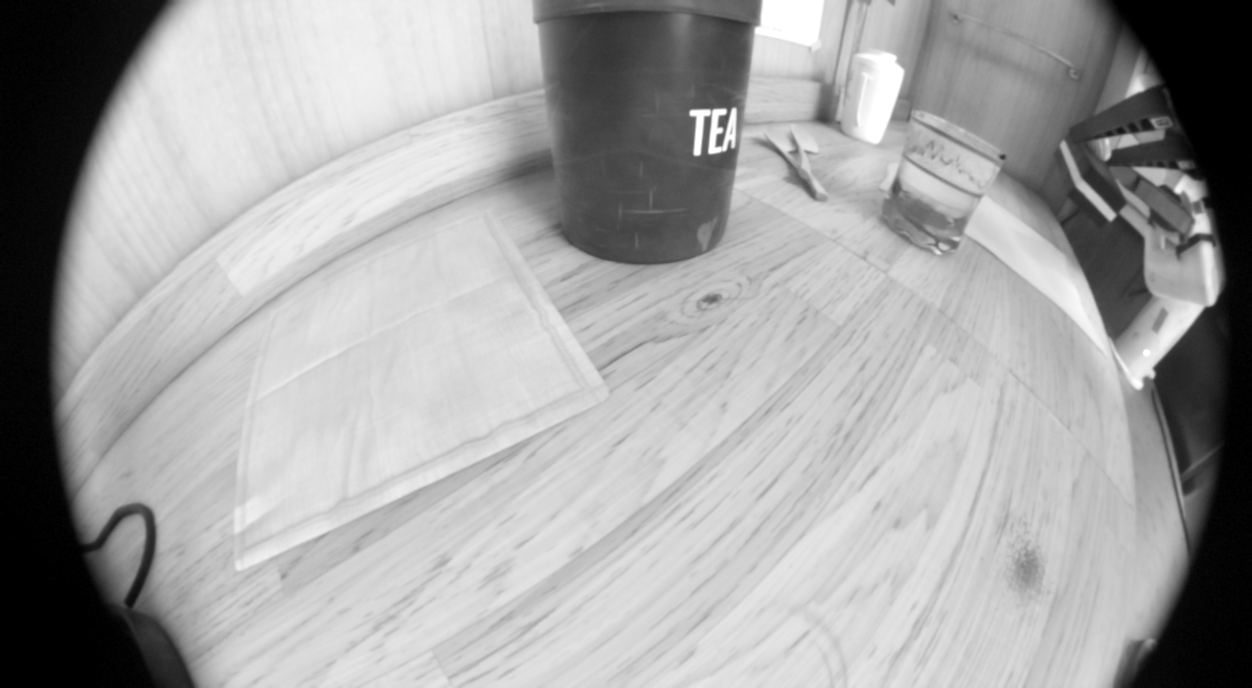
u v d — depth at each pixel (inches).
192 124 2.89
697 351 5.70
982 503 3.70
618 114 4.81
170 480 3.12
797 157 12.74
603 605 3.33
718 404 5.06
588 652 2.97
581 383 5.24
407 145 7.57
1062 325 6.64
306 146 5.89
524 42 8.06
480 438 4.60
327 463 4.12
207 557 2.56
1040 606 2.35
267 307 6.76
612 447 4.62
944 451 4.36
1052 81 13.21
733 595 3.38
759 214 8.87
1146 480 5.07
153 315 3.74
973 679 2.07
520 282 6.78
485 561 3.57
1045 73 13.38
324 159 6.51
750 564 3.60
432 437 4.57
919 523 3.69
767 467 4.41
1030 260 9.22
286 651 2.19
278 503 3.54
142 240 2.95
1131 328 9.03
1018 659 1.97
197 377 5.02
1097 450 3.77
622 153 5.34
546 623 3.16
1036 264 9.14
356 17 4.54
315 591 2.89
